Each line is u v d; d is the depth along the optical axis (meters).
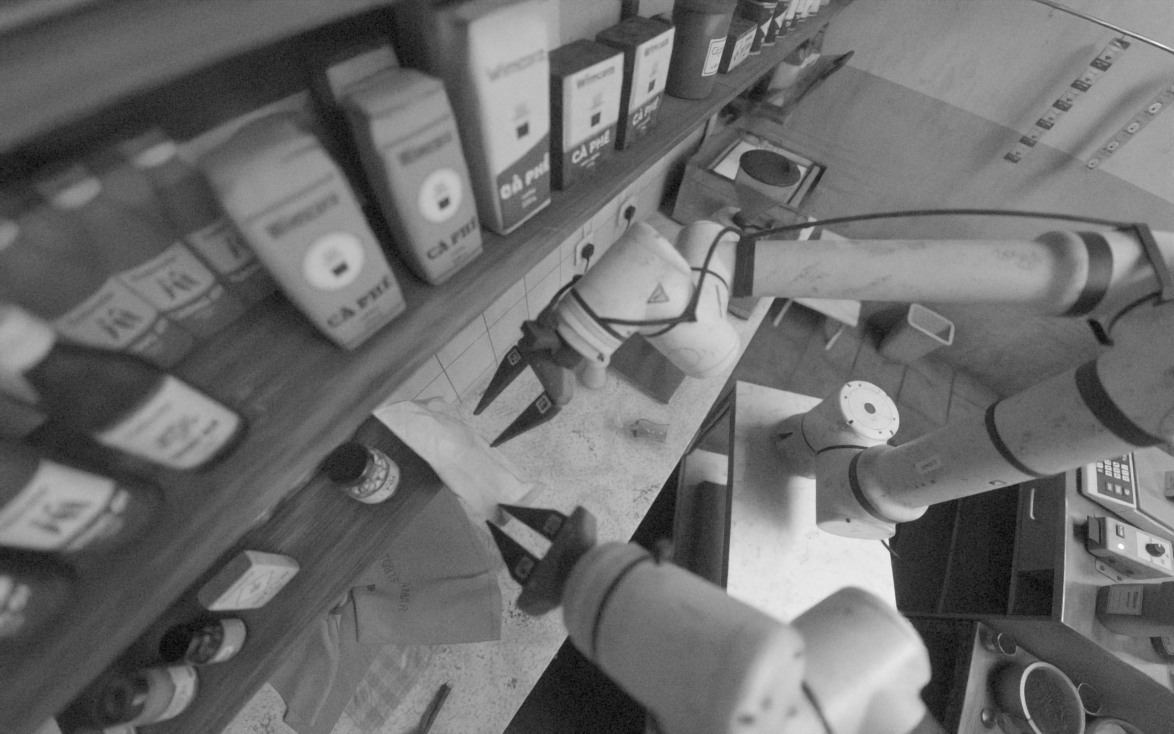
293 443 0.329
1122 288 0.381
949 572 1.281
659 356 1.161
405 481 0.593
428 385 0.892
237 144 0.239
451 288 0.432
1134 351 0.367
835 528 0.825
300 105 0.398
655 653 0.246
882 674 0.290
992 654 1.014
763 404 1.188
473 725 0.705
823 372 2.210
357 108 0.275
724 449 1.934
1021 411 0.477
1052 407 0.438
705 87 0.696
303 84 0.389
